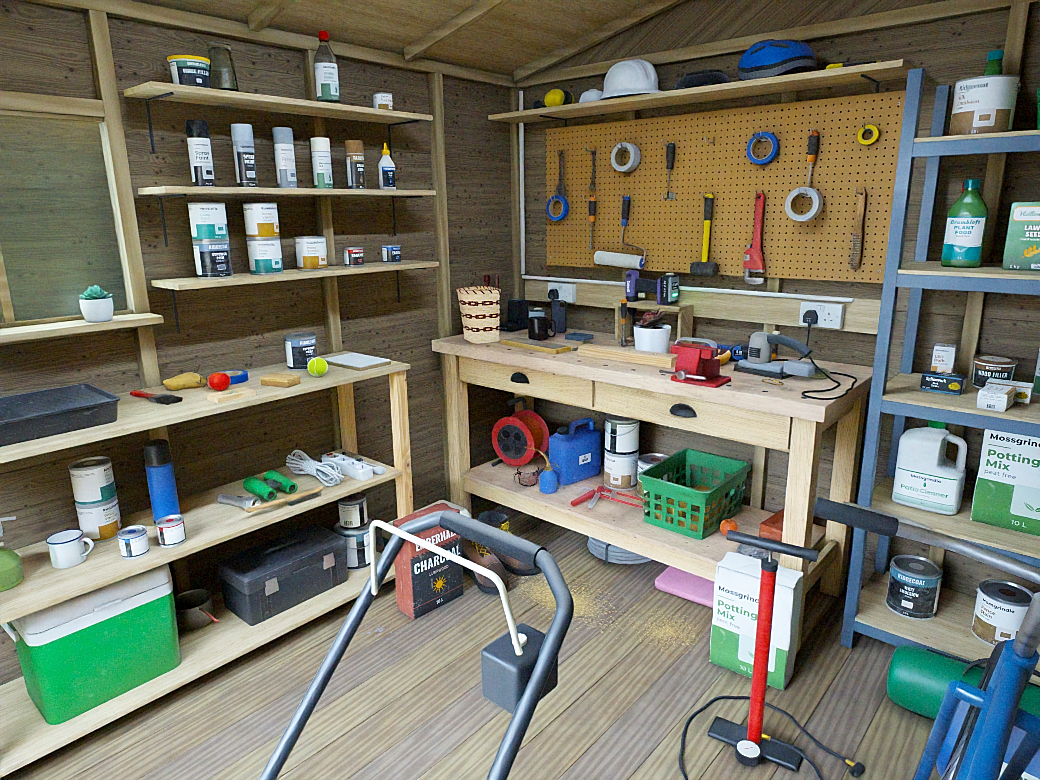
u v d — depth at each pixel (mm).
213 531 2088
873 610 2297
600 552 2862
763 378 2302
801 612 2238
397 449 2555
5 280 1887
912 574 2222
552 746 1889
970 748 995
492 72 3166
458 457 3163
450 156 3065
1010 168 2116
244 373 2272
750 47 2353
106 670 1923
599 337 3070
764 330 2682
